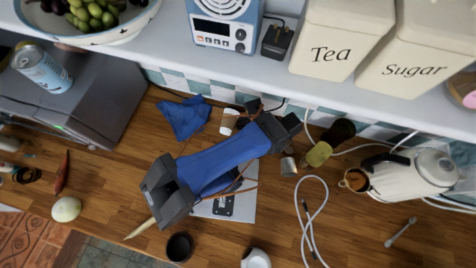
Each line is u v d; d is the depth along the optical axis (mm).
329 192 717
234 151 366
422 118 357
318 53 334
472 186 587
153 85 891
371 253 644
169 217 321
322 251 646
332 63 345
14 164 750
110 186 721
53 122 541
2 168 685
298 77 391
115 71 667
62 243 1445
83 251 1426
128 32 342
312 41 316
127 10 392
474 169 593
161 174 319
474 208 625
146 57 411
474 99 338
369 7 272
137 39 427
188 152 772
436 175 514
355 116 704
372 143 784
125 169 745
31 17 352
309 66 364
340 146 785
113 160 758
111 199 703
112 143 745
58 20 376
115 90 689
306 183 729
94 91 606
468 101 346
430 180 514
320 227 673
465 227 675
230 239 657
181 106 825
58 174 736
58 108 554
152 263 1401
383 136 766
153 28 440
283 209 694
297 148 780
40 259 1406
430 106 367
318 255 636
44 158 759
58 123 539
